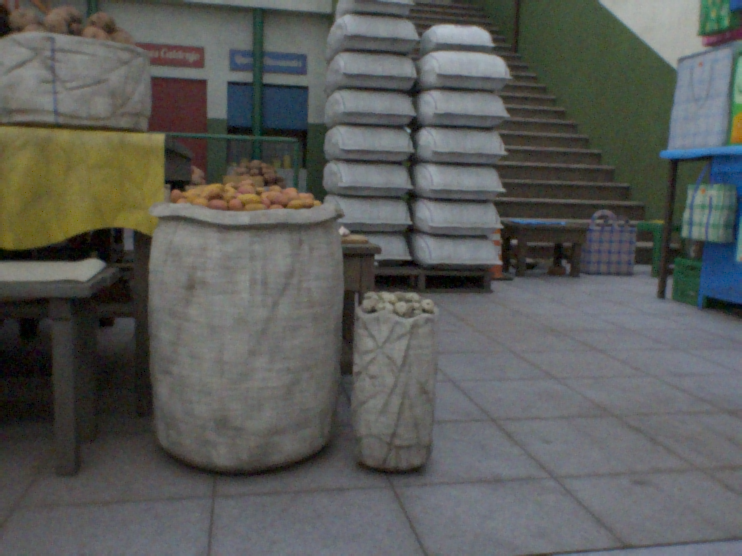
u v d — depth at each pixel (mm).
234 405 1485
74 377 1512
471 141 4351
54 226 1749
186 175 2640
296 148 5342
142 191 1783
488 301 4113
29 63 1723
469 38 4402
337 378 1683
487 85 4325
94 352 1718
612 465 1693
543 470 1649
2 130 1707
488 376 2462
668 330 3414
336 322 1642
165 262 1516
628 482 1596
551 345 2993
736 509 1477
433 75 4281
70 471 1528
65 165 1738
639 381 2463
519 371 2544
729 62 3827
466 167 4423
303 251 1520
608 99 7928
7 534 1273
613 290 4762
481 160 4390
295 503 1435
